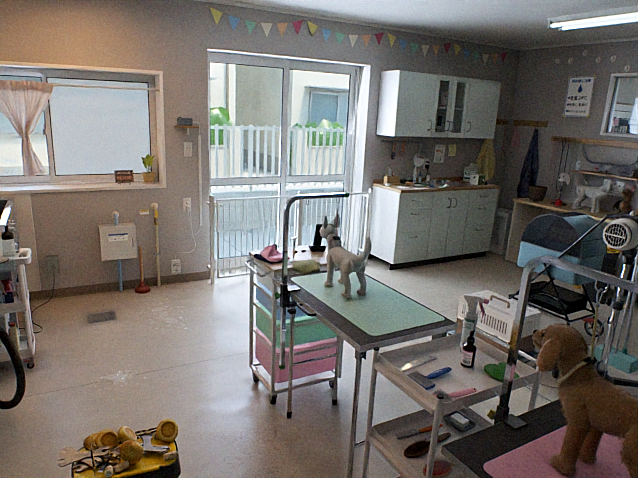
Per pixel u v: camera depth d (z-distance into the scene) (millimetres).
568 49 5091
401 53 4848
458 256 5416
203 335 3365
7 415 2395
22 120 3478
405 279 4710
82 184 3906
